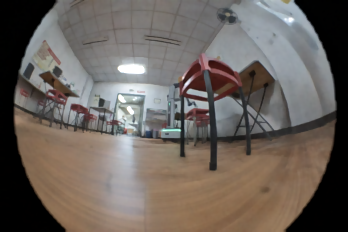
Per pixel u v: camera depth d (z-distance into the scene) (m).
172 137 1.628
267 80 0.713
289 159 0.094
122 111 10.308
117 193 0.091
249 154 0.302
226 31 1.493
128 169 0.214
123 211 0.056
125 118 10.900
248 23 0.731
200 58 0.347
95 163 0.180
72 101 2.284
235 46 1.348
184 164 0.316
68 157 0.122
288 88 0.441
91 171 0.126
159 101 4.687
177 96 2.007
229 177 0.160
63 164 0.077
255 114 1.053
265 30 0.498
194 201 0.096
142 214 0.060
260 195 0.056
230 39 1.439
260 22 0.500
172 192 0.126
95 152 0.287
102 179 0.116
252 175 0.130
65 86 0.745
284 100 0.569
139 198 0.095
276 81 0.667
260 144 0.483
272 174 0.090
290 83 0.403
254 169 0.155
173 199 0.104
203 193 0.116
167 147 0.877
